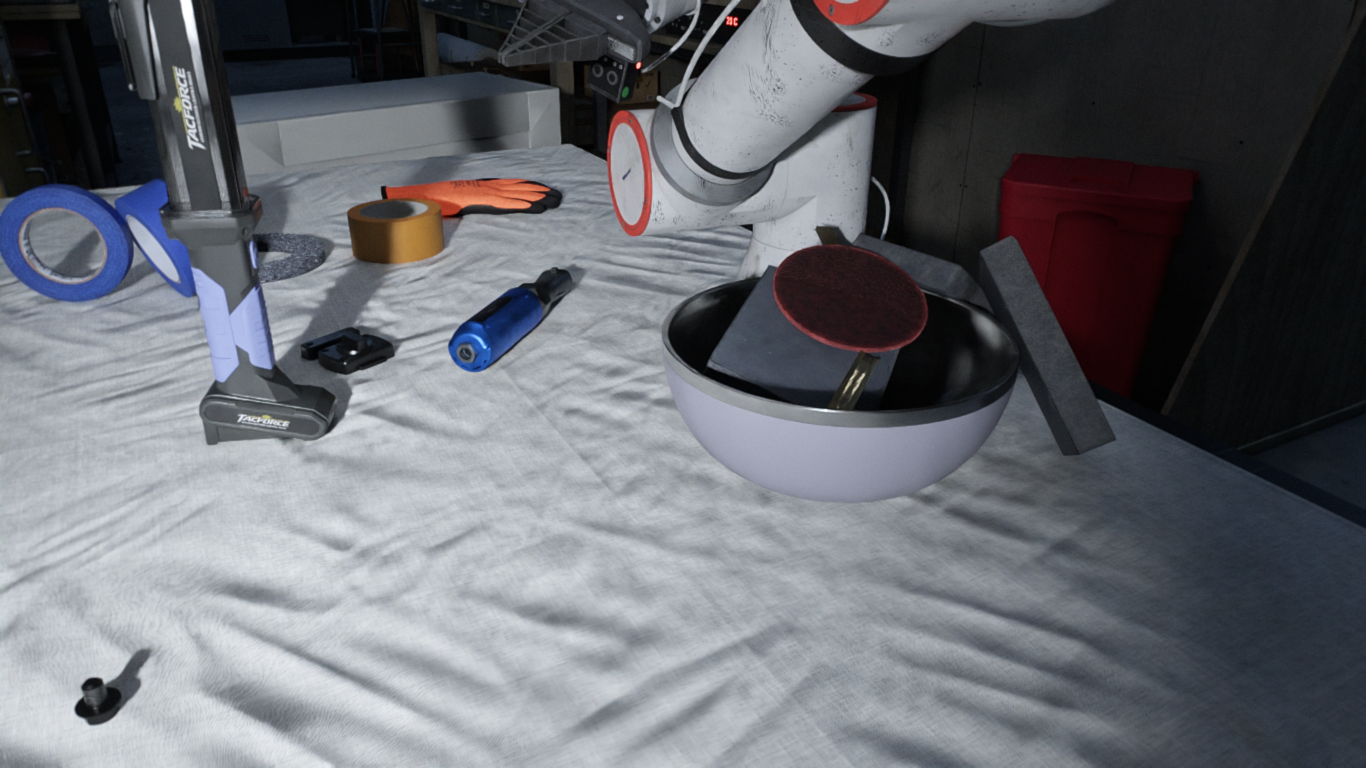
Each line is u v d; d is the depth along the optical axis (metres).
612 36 0.814
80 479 0.692
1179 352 2.376
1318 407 2.337
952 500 0.678
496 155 1.664
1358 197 2.057
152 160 4.896
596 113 3.629
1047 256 2.133
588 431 0.765
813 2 0.564
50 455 0.722
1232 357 2.055
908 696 0.505
